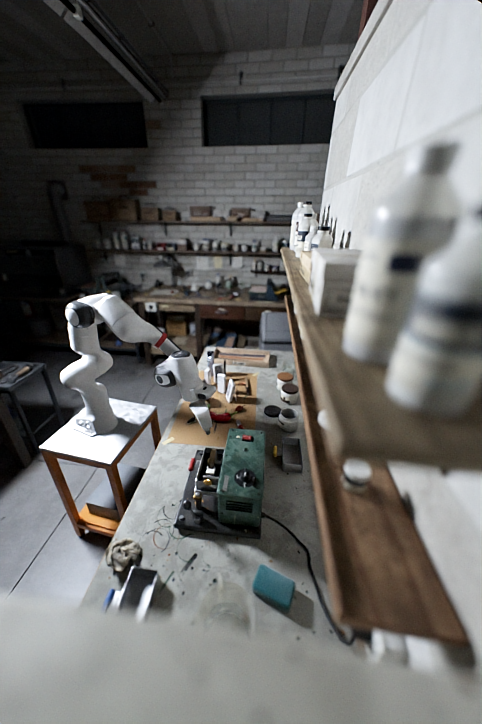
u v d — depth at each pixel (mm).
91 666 178
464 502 354
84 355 1274
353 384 300
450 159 253
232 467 821
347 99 1098
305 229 1128
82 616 199
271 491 938
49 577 1471
